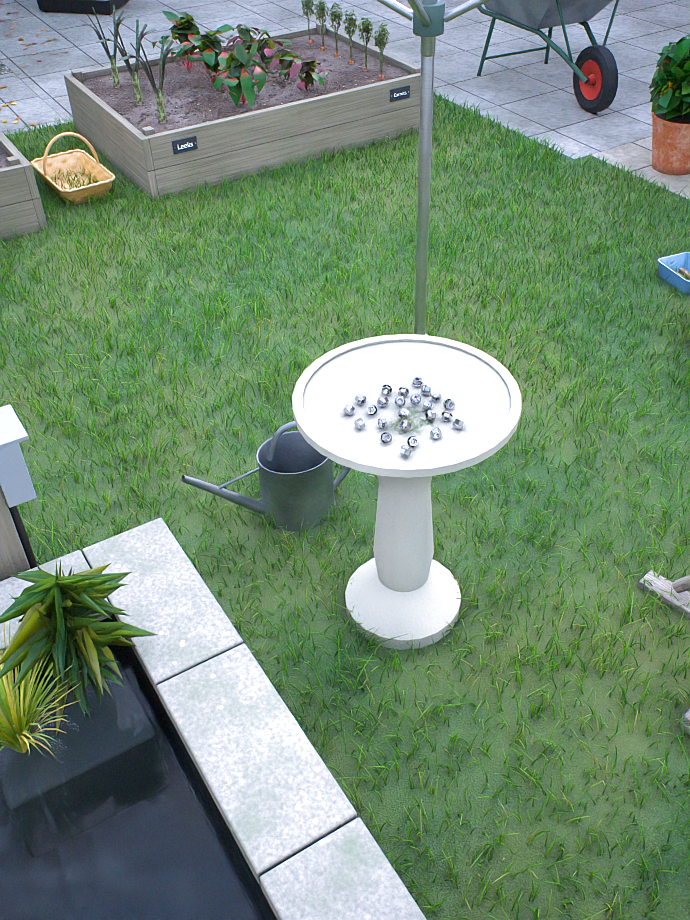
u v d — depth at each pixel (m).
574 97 5.271
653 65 5.649
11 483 1.767
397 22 6.530
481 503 2.675
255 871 1.398
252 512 2.646
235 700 1.629
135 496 2.737
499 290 3.619
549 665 2.227
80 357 3.268
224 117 4.428
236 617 2.367
